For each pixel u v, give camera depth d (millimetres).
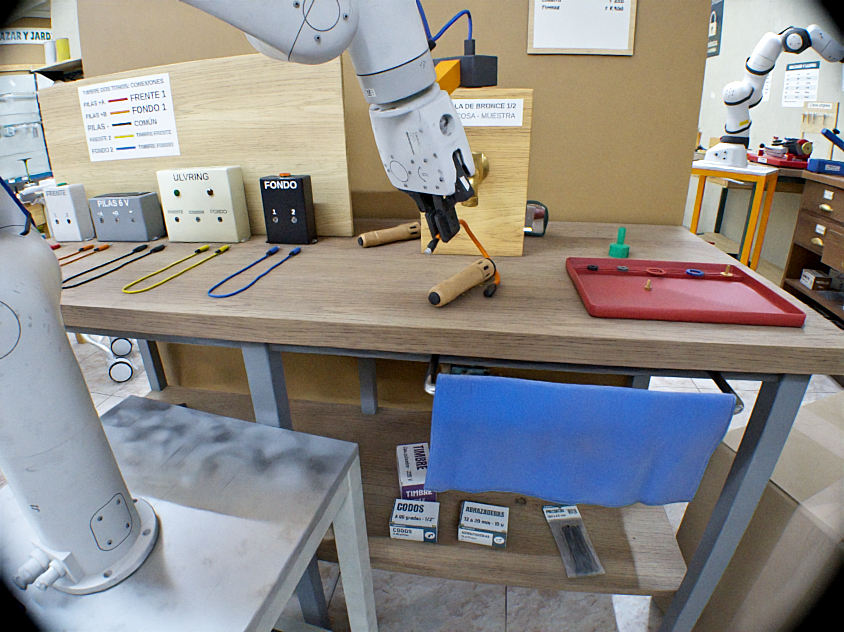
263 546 414
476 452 471
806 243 2018
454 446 475
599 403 439
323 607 861
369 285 635
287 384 1345
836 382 1801
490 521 842
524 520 894
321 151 852
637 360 476
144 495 469
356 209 1097
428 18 908
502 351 499
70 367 330
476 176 622
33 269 300
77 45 3265
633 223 1001
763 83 1771
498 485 486
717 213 3655
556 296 585
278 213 837
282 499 472
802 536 603
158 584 368
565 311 538
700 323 499
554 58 899
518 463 472
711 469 799
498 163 704
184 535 422
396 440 1137
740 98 1789
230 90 834
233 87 830
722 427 425
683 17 822
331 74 794
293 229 844
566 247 810
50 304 302
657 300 556
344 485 529
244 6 266
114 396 1834
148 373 1331
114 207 892
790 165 2065
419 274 678
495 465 477
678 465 445
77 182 969
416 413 1242
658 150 932
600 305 510
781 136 2799
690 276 631
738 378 513
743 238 2276
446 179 447
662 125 911
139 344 1292
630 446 435
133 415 609
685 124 901
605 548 819
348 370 1288
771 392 517
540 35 880
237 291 612
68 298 608
